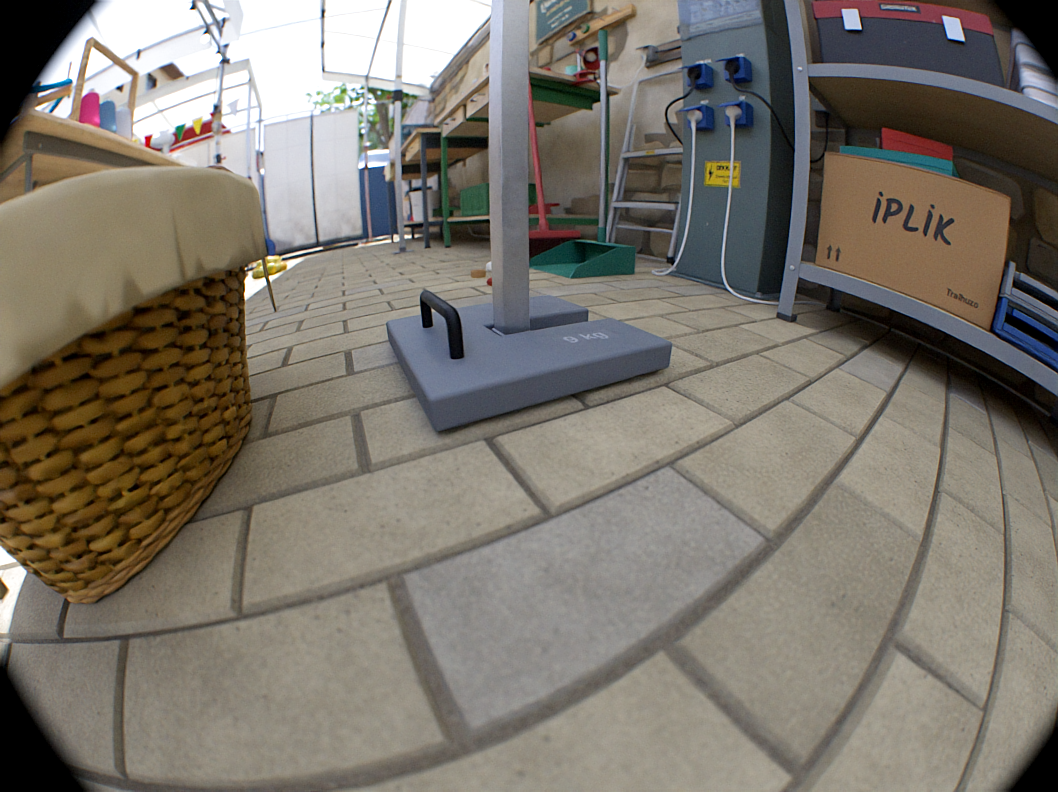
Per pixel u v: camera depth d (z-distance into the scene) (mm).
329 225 3585
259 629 124
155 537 137
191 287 156
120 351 109
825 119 650
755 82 581
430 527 203
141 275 98
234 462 241
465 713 109
